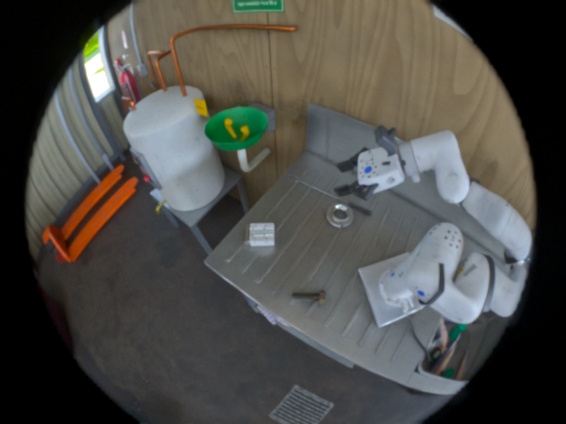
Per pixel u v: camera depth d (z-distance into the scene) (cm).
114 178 213.9
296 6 55.8
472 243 71.4
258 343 134.5
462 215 70.0
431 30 37.5
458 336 72.0
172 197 126.7
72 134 171.5
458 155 36.3
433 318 57.9
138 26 97.6
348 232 77.6
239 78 96.7
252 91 98.7
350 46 58.9
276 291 66.9
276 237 77.5
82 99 161.2
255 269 71.3
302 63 74.0
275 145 118.4
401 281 52.8
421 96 56.8
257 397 112.5
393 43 49.6
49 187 163.6
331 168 94.6
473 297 29.6
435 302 35.1
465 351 67.6
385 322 57.8
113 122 218.8
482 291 29.7
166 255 171.4
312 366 124.4
